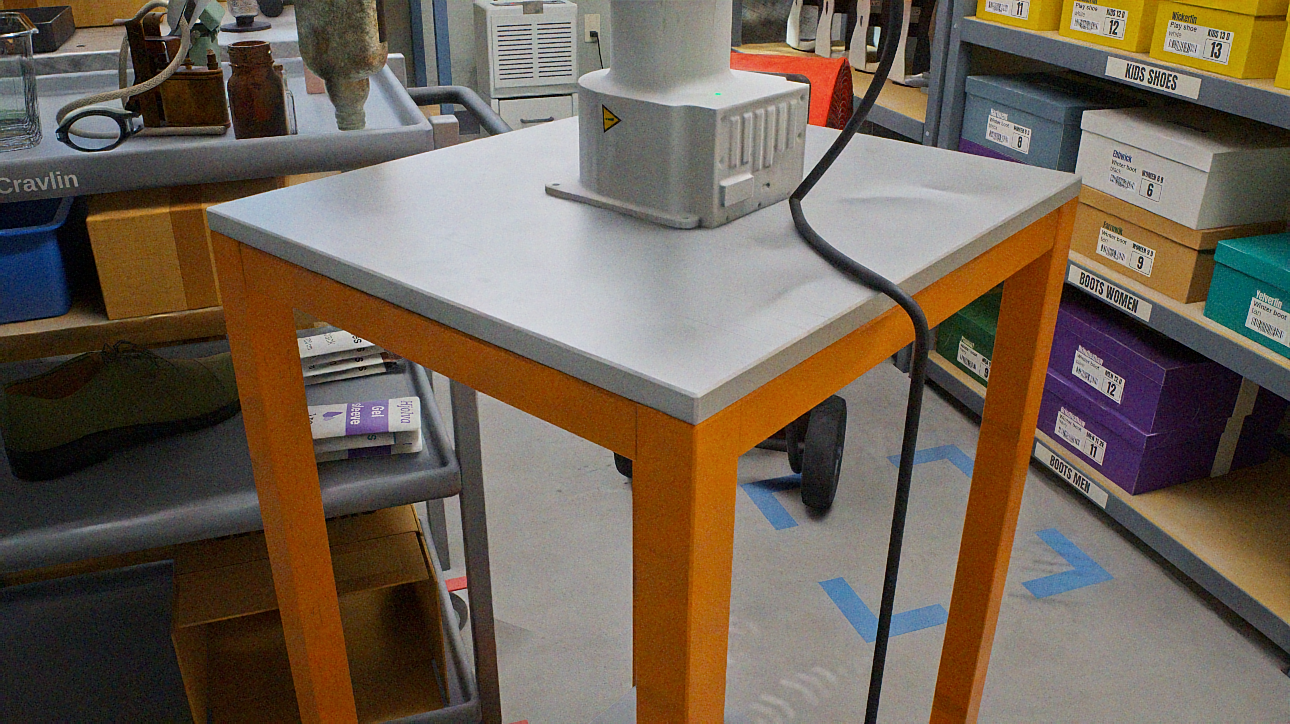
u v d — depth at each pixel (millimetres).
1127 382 1817
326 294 635
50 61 1238
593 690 1517
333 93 945
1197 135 1666
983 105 2067
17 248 1409
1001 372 839
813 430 1836
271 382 739
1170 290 1698
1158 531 1748
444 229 657
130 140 969
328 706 873
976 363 2227
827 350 542
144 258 1444
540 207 698
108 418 1111
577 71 4143
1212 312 1612
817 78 1862
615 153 677
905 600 1702
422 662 1302
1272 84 1466
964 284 661
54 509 1038
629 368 480
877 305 568
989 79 2070
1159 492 1844
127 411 1125
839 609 1682
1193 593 1712
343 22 912
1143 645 1599
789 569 1777
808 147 845
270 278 675
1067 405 1958
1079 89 1992
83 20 1427
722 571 520
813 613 1673
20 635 1341
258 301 713
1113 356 1839
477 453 1091
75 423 1083
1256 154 1594
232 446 1153
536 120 4131
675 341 506
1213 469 1879
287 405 756
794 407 532
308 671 851
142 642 1334
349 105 953
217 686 1259
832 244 633
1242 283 1550
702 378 470
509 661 1571
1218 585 1638
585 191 712
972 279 669
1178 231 1661
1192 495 1834
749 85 691
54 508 1039
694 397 457
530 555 1811
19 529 1005
